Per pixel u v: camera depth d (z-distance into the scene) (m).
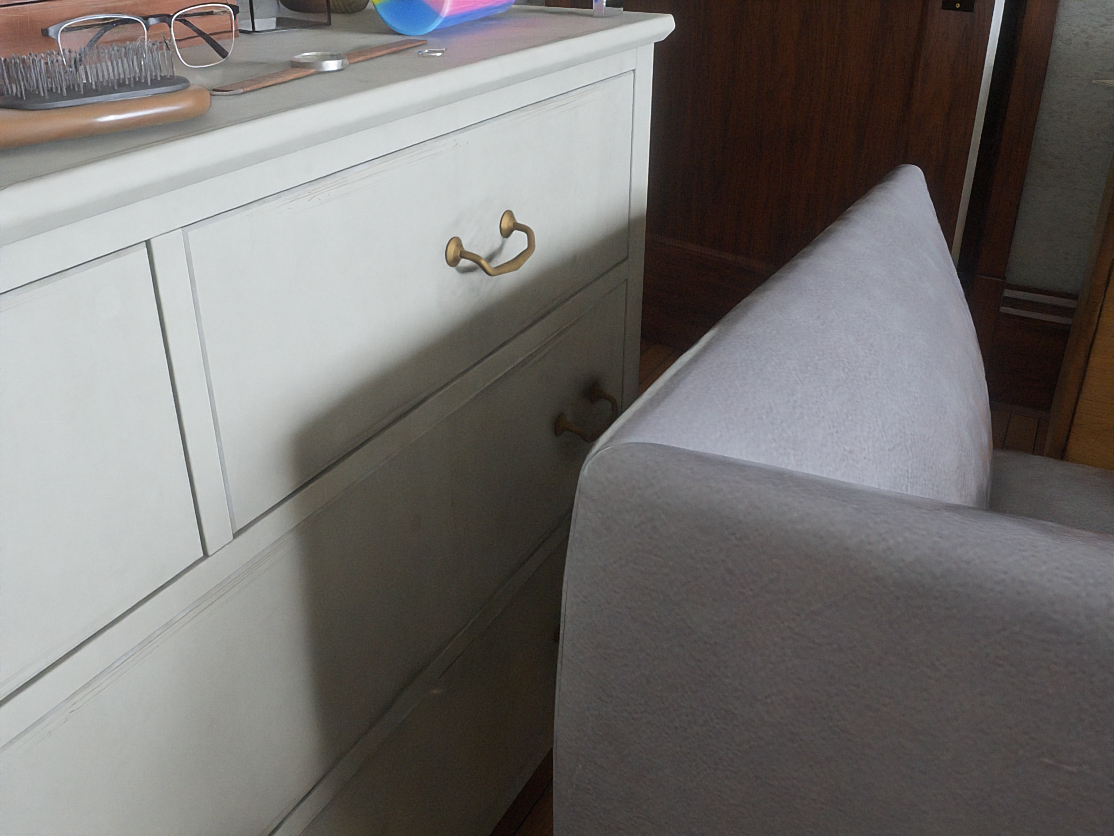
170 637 0.549
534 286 0.848
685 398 0.538
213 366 0.534
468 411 0.794
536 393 0.897
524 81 0.757
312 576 0.656
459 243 0.719
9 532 0.442
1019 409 2.093
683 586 0.480
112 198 0.438
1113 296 1.525
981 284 2.026
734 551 0.460
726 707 0.491
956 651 0.421
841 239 0.777
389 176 0.636
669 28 0.944
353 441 0.664
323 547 0.660
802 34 1.894
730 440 0.527
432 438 0.754
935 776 0.445
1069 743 0.409
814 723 0.468
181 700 0.568
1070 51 1.805
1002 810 0.434
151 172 0.450
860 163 1.907
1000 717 0.420
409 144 0.645
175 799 0.580
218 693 0.596
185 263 0.500
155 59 0.480
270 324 0.567
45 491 0.455
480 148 0.724
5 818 0.471
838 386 0.600
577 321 0.942
